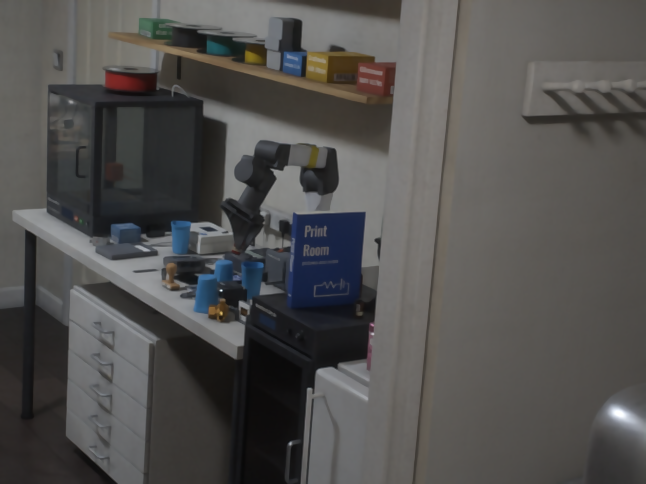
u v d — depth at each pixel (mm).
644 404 1440
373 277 3406
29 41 5641
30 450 4344
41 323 5687
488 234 2100
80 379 4191
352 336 2960
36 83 5704
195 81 4505
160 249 4067
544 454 2311
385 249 2102
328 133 3822
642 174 2278
